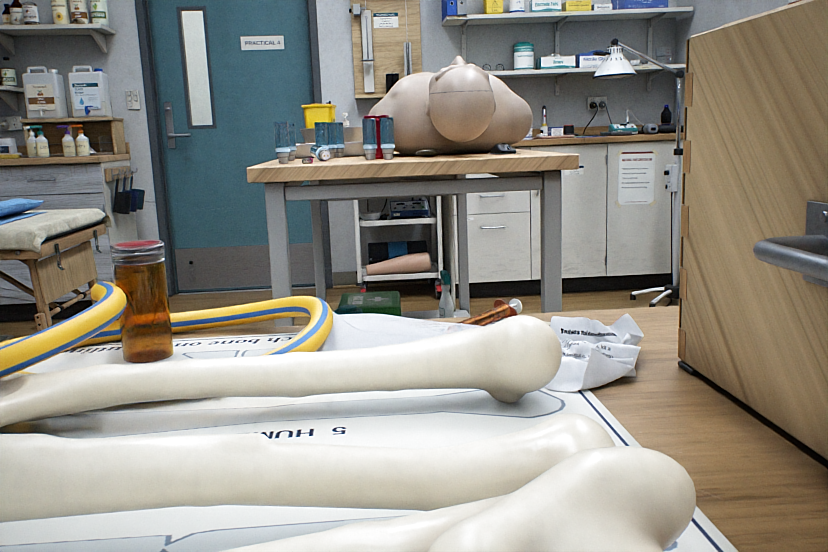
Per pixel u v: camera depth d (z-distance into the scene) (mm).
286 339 605
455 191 1678
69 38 4631
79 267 3014
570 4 4602
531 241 4442
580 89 4896
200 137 4865
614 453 218
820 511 313
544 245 1710
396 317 584
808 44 346
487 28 4790
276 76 4833
